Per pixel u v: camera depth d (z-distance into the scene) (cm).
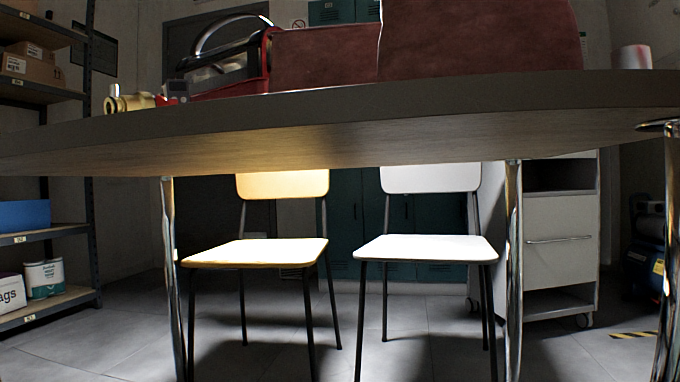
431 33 35.8
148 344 140.9
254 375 117.5
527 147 49.2
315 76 49.8
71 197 212.3
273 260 95.1
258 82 58.9
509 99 21.6
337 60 49.8
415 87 22.8
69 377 109.4
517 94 21.5
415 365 121.0
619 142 43.5
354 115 23.7
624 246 210.9
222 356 131.6
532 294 154.5
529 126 28.6
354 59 49.5
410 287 198.7
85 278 219.9
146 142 29.2
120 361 124.6
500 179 136.2
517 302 78.9
